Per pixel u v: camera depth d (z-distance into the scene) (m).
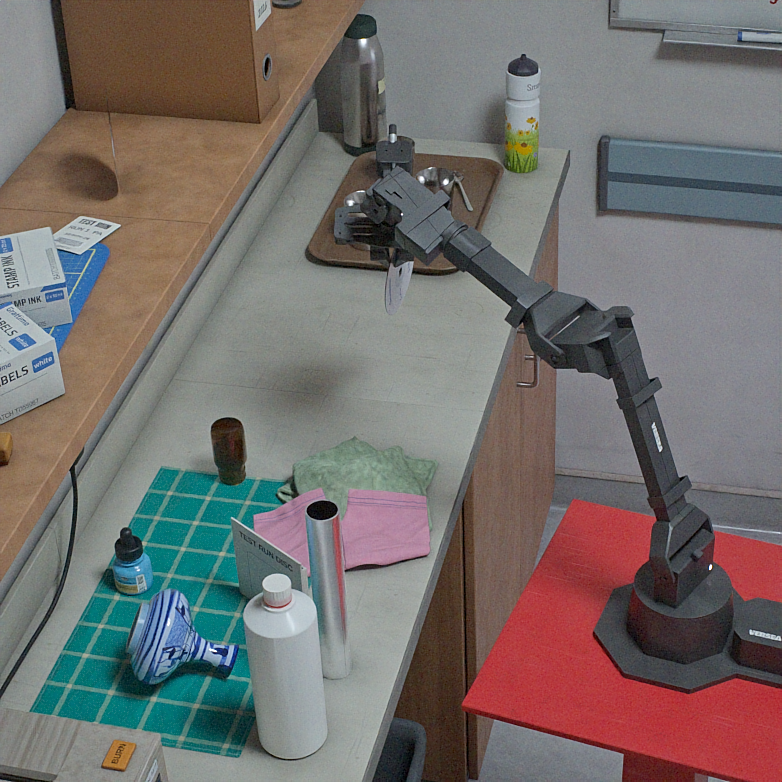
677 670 2.109
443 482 2.398
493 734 3.221
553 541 2.335
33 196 1.979
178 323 2.637
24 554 2.197
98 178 2.007
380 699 2.060
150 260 1.845
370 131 3.173
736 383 3.469
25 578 2.166
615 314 2.016
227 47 2.053
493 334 2.697
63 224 1.920
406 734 2.708
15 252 1.767
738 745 2.013
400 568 2.254
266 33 2.081
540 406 3.294
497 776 3.134
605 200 3.273
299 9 2.399
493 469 2.793
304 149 3.218
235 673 2.106
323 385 2.604
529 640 2.179
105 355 1.698
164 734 2.026
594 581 2.265
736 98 3.111
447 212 2.085
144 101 2.129
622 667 2.119
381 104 3.158
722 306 3.373
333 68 3.273
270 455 2.467
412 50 3.212
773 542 3.633
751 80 3.083
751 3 2.987
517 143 3.093
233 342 2.711
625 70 3.132
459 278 2.838
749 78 3.081
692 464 3.611
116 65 2.110
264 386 2.608
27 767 1.668
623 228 3.326
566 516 2.377
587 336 1.981
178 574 2.262
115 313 1.761
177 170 2.013
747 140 3.154
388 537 2.291
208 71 2.080
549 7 3.096
